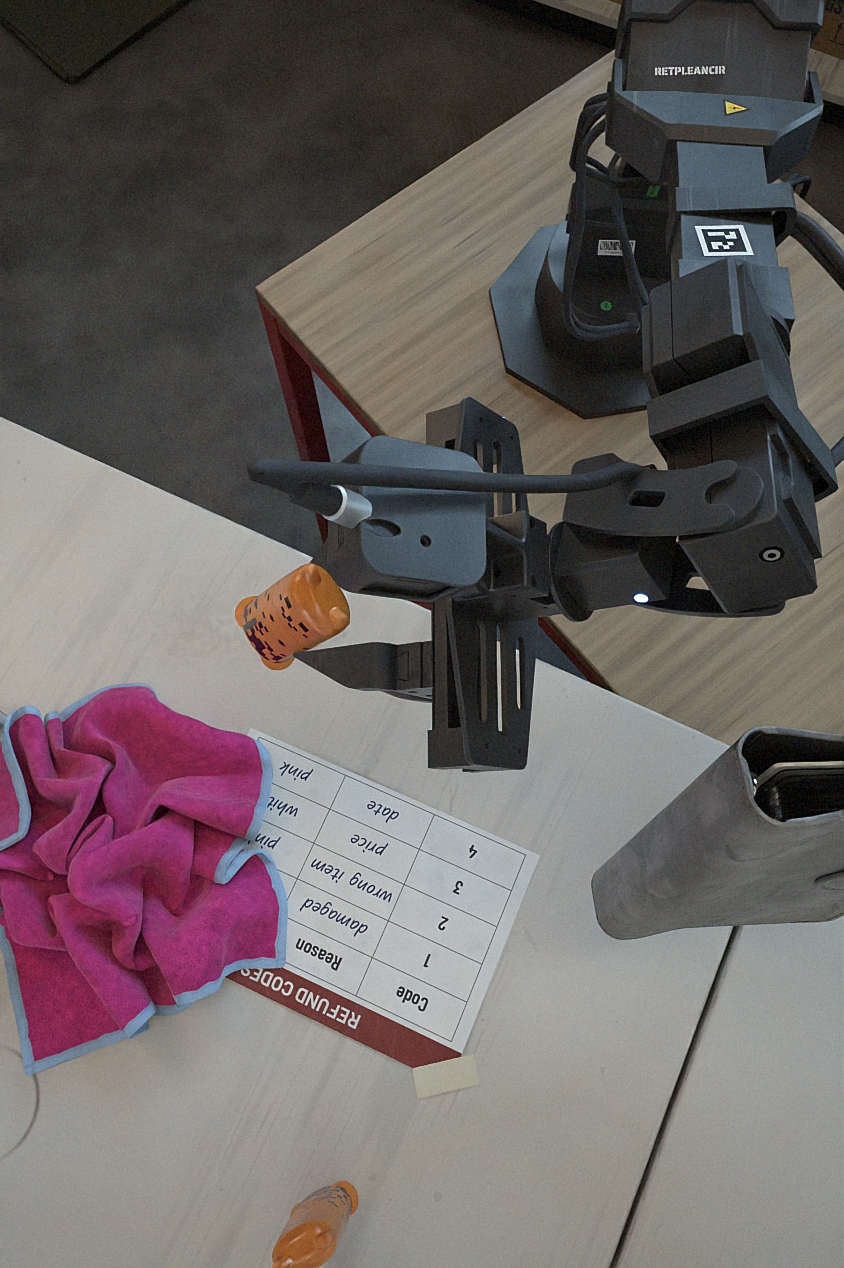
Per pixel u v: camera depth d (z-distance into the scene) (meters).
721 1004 0.636
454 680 0.412
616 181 0.729
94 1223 0.603
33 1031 0.634
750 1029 0.632
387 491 0.326
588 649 0.852
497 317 0.948
